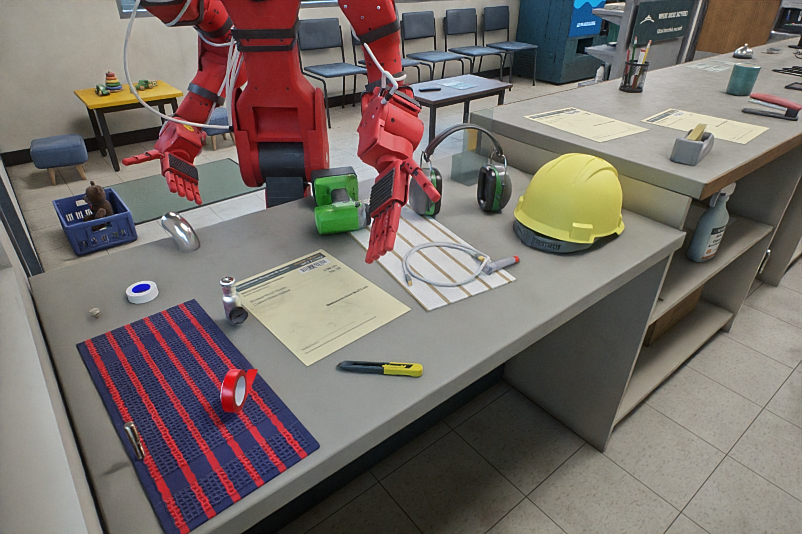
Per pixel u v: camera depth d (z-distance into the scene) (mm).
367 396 706
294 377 736
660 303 1413
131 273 967
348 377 738
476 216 1196
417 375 738
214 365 751
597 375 1487
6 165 3568
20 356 623
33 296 903
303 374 742
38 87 3503
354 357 774
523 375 1748
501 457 1557
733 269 1986
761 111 1558
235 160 3737
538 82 6156
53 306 875
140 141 4058
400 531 1354
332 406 690
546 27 5864
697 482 1491
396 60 1185
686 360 1942
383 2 1063
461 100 3867
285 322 843
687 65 2249
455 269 988
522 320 858
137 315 857
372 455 1491
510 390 1797
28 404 558
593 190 1003
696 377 1864
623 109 1589
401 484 1474
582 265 1012
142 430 648
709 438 1628
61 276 956
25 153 3609
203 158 3765
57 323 836
